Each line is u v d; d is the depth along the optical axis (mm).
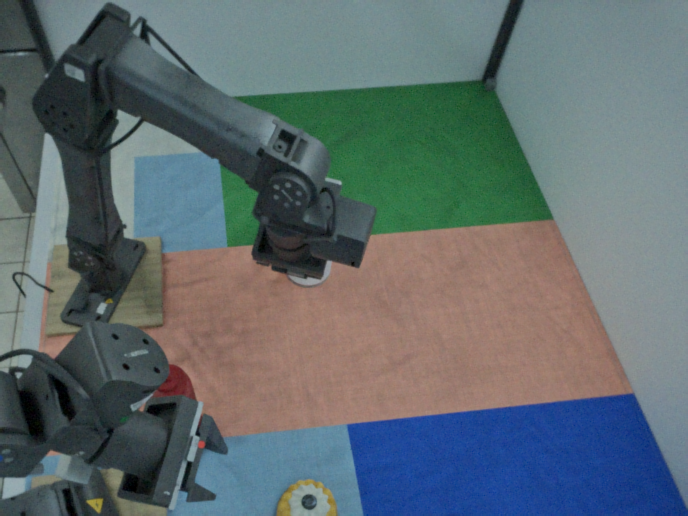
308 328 909
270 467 798
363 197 1047
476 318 922
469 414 840
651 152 777
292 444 814
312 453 808
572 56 928
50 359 405
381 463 802
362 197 1047
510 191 1059
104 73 511
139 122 611
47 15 994
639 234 815
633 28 787
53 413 399
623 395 859
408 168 1085
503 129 1141
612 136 851
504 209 1037
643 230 807
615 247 870
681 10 704
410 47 1129
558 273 968
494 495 782
